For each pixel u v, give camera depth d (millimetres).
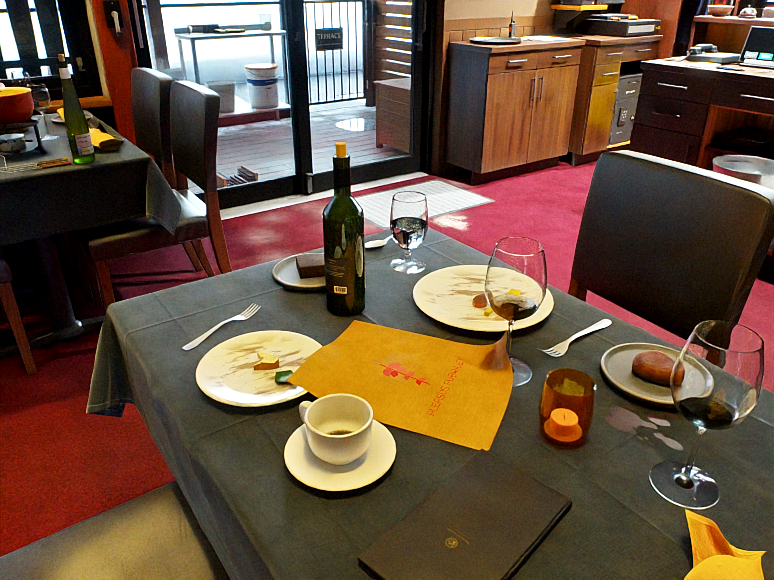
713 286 1343
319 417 821
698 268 1365
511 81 4054
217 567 977
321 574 660
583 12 4581
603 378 981
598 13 4745
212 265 3129
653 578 655
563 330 1113
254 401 897
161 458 1883
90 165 2069
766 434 861
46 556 996
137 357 1049
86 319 2542
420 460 815
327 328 1118
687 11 4827
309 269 1267
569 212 3830
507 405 919
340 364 995
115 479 1804
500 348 1008
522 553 667
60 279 2375
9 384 2220
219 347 1026
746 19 3160
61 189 2035
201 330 1111
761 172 1880
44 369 2305
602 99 4547
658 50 4735
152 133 2766
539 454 825
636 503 749
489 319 1127
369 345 1065
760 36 3031
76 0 2933
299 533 708
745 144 3023
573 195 4124
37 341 2419
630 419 888
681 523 721
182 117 2453
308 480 760
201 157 2339
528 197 4086
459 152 4336
